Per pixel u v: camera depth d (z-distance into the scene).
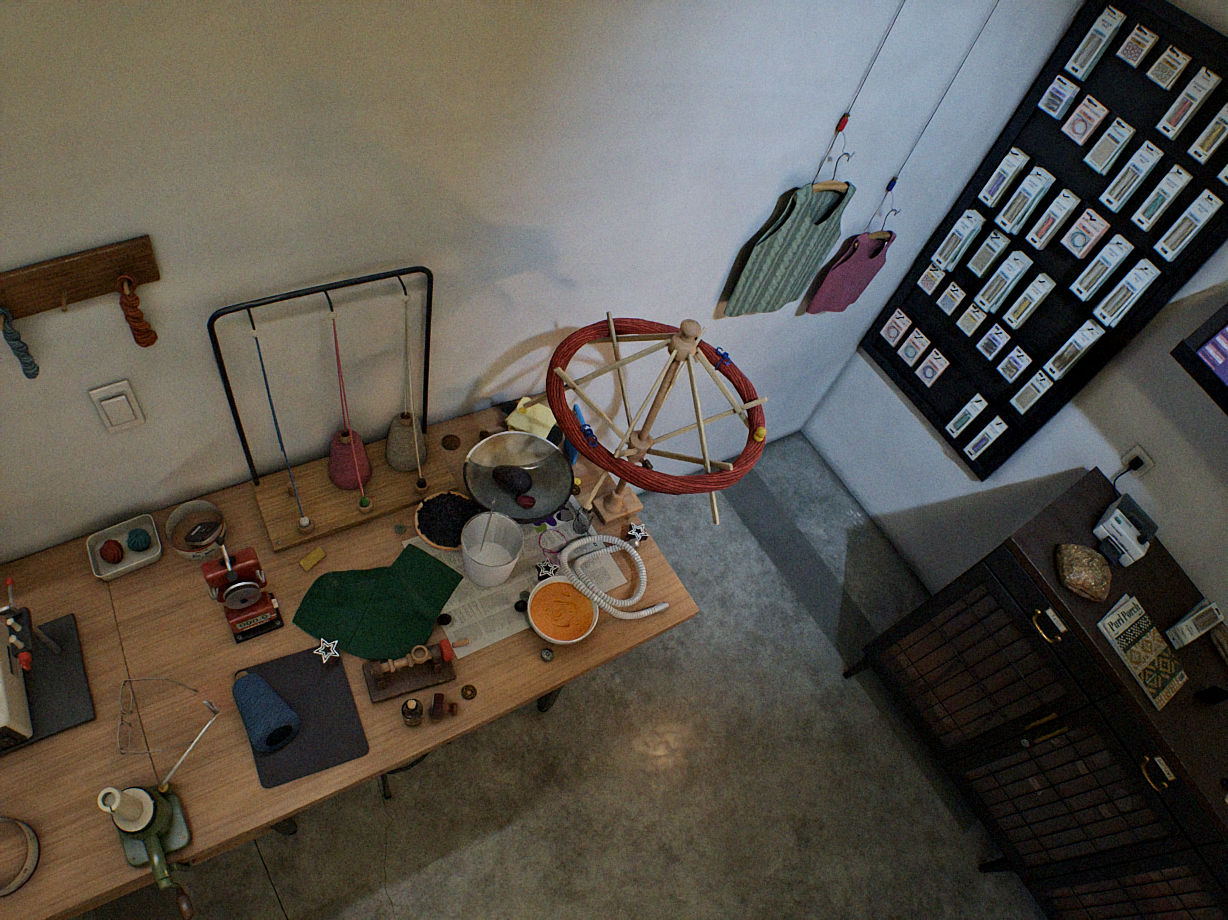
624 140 1.246
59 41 0.600
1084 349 1.915
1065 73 1.707
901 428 2.737
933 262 2.286
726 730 2.265
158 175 0.807
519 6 0.911
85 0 0.586
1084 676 1.620
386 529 1.440
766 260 1.730
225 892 1.575
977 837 2.239
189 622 1.201
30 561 1.157
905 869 2.111
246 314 1.086
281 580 1.307
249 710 1.075
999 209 2.057
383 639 1.296
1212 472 1.746
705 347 1.410
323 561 1.357
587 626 1.386
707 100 1.266
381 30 0.832
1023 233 2.017
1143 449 1.921
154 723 1.076
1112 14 1.502
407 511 1.480
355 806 1.819
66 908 0.858
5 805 0.908
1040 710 1.766
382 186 1.045
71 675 1.058
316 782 1.110
